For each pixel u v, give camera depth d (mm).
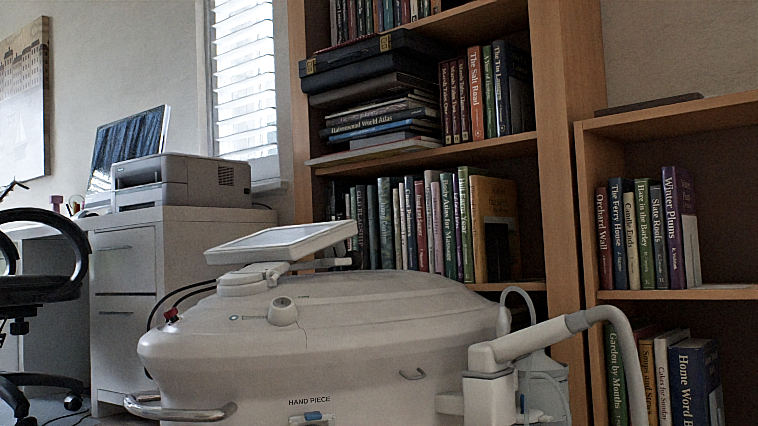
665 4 1563
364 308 999
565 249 1405
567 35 1451
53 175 3664
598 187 1428
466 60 1627
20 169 3862
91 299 2310
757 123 1399
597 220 1384
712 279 1458
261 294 1020
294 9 1977
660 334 1416
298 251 1087
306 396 926
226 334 913
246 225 2290
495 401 940
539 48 1455
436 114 1727
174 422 955
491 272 1596
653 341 1314
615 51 1638
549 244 1429
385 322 972
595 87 1566
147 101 3045
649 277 1311
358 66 1719
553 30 1434
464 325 1049
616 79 1635
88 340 2893
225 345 895
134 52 3131
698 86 1511
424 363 1000
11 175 3945
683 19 1536
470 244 1590
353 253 1204
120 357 2164
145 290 2074
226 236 2217
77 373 2842
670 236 1288
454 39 1815
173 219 2059
